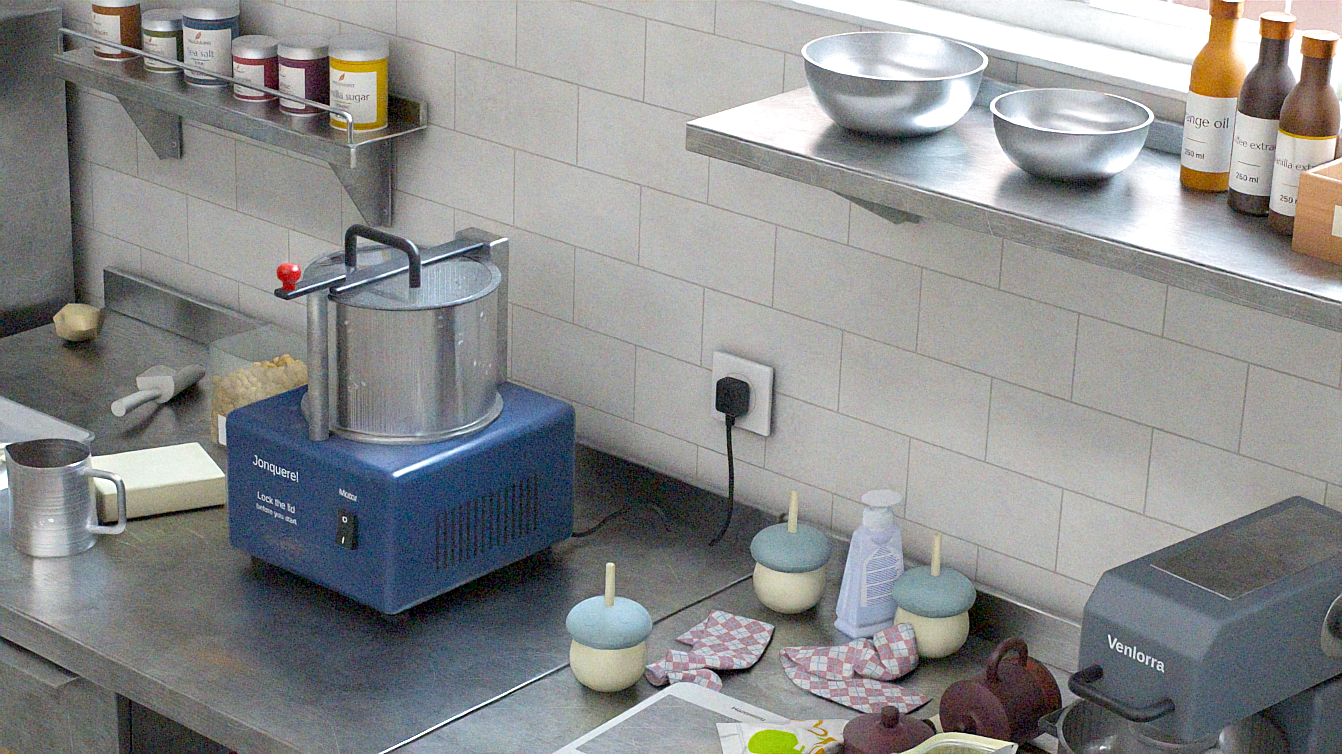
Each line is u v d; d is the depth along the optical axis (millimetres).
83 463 3267
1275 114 2631
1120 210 2675
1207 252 2571
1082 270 2980
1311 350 2830
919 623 3096
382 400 3139
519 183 3477
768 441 3326
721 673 3076
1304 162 2584
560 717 2971
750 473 3358
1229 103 2698
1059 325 3017
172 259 3949
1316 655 2574
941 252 3092
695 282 3334
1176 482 2974
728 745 2880
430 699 2997
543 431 3244
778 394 3297
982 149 2842
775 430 3315
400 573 3120
